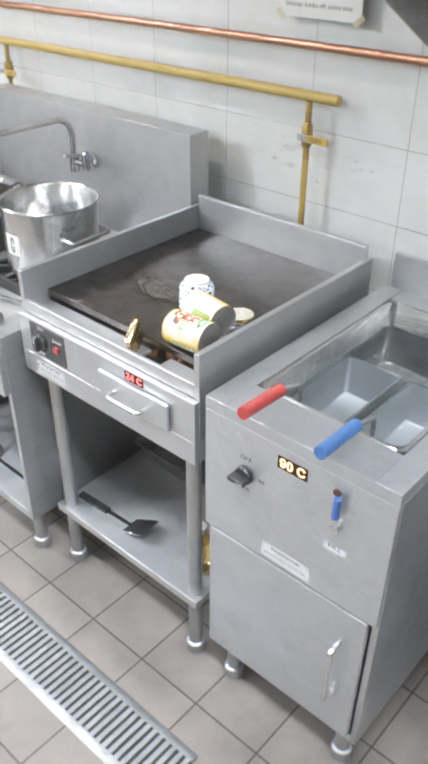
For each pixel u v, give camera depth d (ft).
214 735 5.922
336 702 5.211
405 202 6.221
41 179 8.718
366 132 6.195
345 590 4.627
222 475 5.005
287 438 4.404
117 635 6.730
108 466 7.787
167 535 6.777
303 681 5.387
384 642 4.877
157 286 6.092
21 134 8.617
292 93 6.262
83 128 7.824
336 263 6.259
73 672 6.388
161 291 6.015
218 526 5.296
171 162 7.152
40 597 7.090
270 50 6.491
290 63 6.410
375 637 4.696
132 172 7.590
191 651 6.575
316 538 4.608
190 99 7.347
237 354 5.055
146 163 7.394
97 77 8.116
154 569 6.431
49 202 7.199
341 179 6.552
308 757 5.770
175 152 7.060
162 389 5.063
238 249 6.755
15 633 6.732
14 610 6.942
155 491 7.281
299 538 4.723
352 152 6.365
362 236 6.652
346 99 6.192
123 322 5.574
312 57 6.243
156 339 5.362
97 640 6.682
